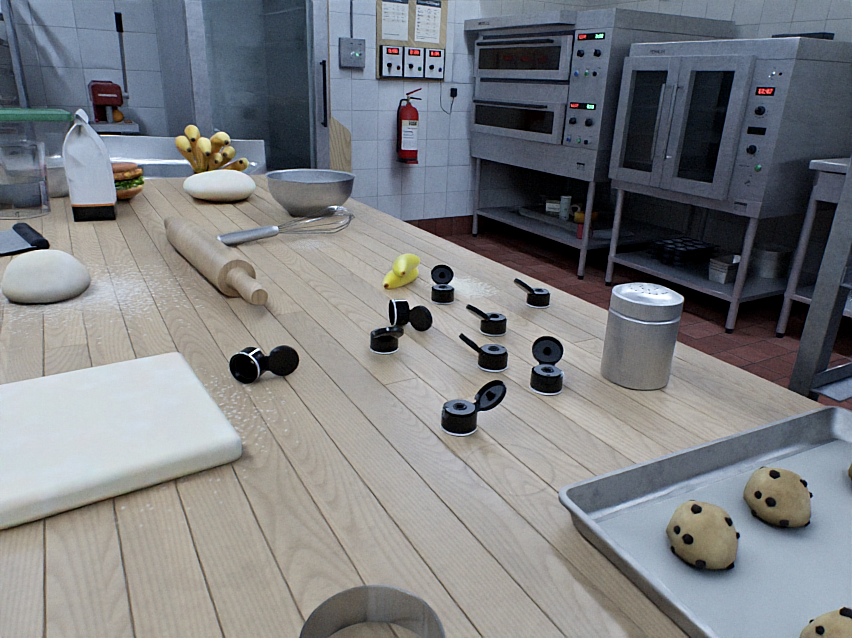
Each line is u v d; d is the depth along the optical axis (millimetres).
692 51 3194
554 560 418
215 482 483
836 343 3219
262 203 1515
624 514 458
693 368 713
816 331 696
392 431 562
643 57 3403
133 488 464
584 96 3782
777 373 2853
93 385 572
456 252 1153
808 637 340
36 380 578
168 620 362
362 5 4170
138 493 468
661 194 3482
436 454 530
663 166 3393
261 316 814
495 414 597
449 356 718
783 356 3038
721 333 3295
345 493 476
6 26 2722
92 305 829
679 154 3325
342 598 352
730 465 524
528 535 440
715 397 648
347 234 1252
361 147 4488
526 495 482
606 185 5150
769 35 3839
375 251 1138
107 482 451
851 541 443
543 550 426
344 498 470
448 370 684
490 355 678
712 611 378
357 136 4446
